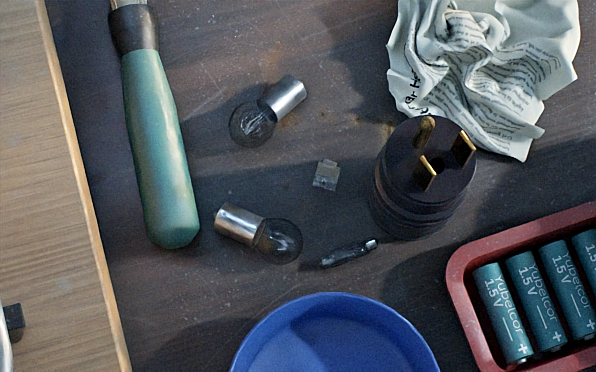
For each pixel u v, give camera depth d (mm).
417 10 623
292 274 608
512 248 601
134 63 612
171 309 600
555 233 604
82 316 525
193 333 598
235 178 620
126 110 610
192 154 623
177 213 589
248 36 642
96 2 643
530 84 631
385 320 585
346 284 608
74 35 638
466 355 601
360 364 596
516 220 621
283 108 616
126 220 612
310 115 632
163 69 622
